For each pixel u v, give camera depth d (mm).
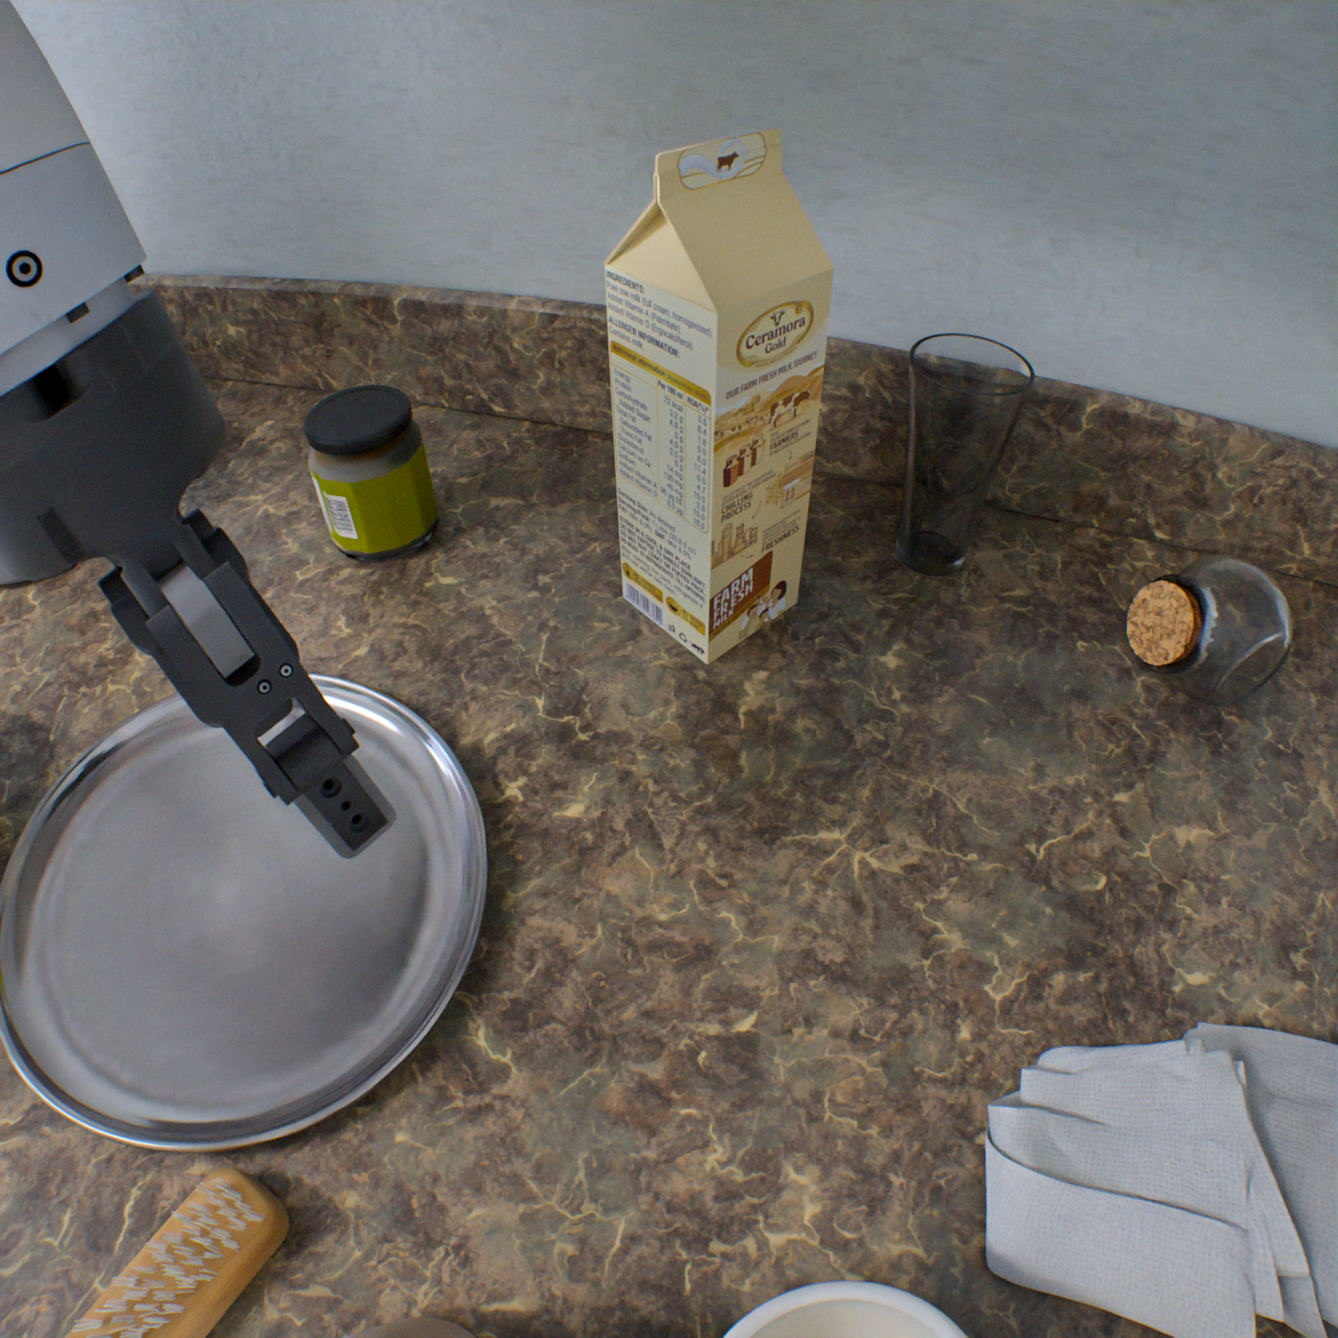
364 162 565
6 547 184
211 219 634
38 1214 269
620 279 379
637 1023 344
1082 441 530
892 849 403
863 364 546
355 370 676
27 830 380
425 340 636
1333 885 372
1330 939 351
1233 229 425
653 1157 303
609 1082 325
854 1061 330
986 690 473
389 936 369
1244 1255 235
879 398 559
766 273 357
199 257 664
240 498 601
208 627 183
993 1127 284
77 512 182
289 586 534
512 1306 259
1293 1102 277
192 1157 289
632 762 441
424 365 653
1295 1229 244
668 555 463
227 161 591
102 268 173
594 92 491
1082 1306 253
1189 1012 334
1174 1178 257
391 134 545
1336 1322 231
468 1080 324
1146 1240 243
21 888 363
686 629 486
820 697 471
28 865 372
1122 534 569
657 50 462
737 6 432
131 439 186
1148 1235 244
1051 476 555
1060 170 440
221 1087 311
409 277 624
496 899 385
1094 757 438
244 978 349
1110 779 428
